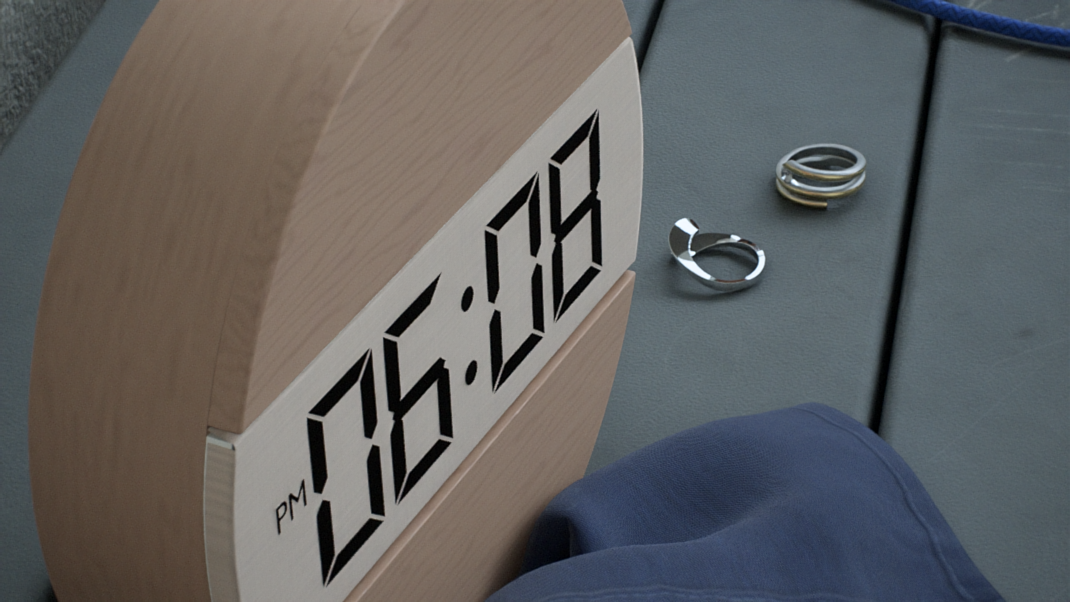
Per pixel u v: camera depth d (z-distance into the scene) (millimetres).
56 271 426
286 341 420
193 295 416
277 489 430
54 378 427
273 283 412
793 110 697
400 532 476
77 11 908
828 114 695
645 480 537
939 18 733
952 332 612
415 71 439
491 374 495
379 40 425
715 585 496
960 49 722
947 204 657
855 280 631
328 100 419
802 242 645
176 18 435
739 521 528
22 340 620
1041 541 549
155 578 433
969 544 550
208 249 416
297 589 445
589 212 519
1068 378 596
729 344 611
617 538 522
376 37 424
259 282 412
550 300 512
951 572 539
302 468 437
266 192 415
